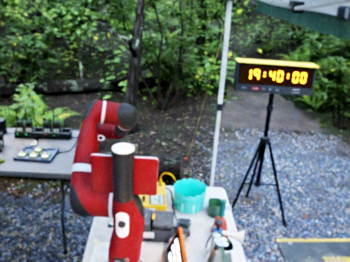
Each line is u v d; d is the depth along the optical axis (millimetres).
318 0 1221
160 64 5604
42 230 2954
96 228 1860
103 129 2005
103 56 6970
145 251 1717
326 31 1184
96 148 1570
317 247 2885
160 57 5414
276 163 4297
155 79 5689
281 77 2767
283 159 4402
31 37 5563
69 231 2965
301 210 3401
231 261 1469
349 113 5313
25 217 3110
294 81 2774
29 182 3646
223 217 1828
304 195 3646
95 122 1594
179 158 3727
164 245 1764
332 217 3298
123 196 1364
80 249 2779
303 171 4136
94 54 7521
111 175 1393
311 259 2751
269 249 2862
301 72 2745
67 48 7688
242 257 1702
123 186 1348
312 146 4773
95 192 1468
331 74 5000
